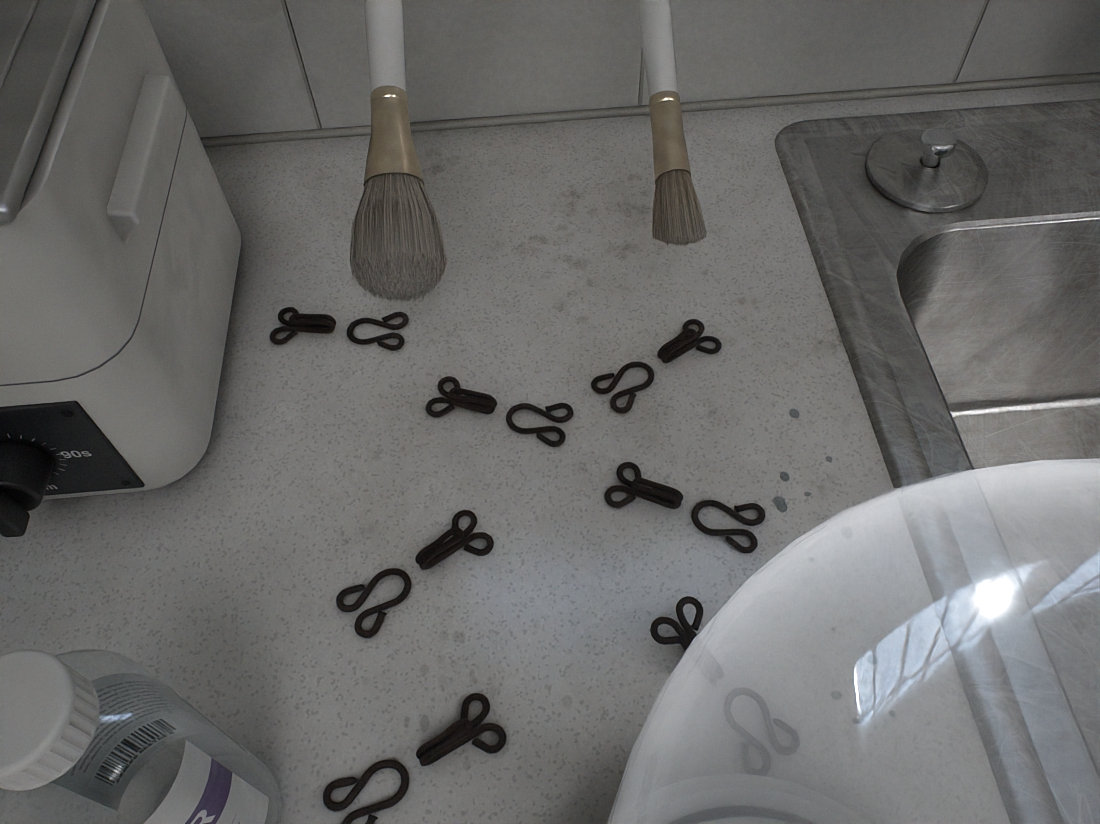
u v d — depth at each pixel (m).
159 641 0.367
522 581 0.379
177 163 0.395
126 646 0.366
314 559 0.387
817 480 0.404
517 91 0.538
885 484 0.402
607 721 0.345
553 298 0.470
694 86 0.546
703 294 0.469
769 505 0.397
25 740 0.203
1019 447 0.609
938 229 0.491
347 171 0.530
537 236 0.496
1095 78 0.561
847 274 0.470
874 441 0.415
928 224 0.492
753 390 0.433
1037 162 0.518
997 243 0.504
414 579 0.381
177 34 0.489
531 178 0.523
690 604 0.372
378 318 0.464
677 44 0.521
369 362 0.448
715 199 0.510
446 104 0.541
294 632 0.368
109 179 0.326
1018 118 0.540
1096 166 0.515
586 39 0.513
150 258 0.357
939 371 0.592
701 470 0.408
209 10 0.479
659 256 0.485
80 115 0.307
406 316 0.461
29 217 0.277
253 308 0.470
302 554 0.388
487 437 0.421
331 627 0.369
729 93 0.552
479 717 0.344
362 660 0.361
